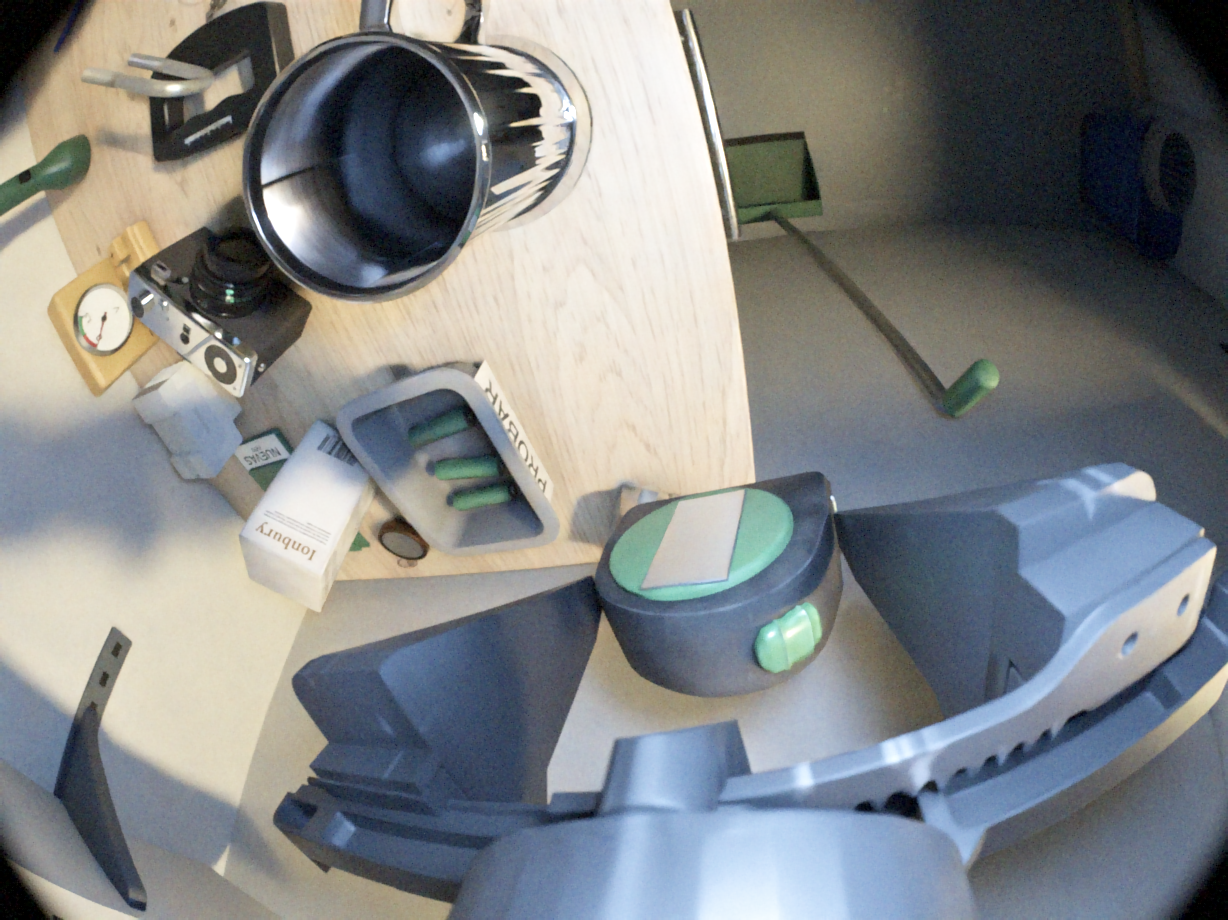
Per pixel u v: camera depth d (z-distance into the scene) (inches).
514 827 2.17
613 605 4.70
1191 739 4.49
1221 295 15.03
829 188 34.80
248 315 8.04
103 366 7.43
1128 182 18.76
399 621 17.41
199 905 5.00
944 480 15.38
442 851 2.21
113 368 7.79
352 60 3.43
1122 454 12.66
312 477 11.00
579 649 4.57
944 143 29.16
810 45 25.67
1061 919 3.74
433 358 10.76
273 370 11.02
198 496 14.16
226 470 14.12
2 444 5.32
